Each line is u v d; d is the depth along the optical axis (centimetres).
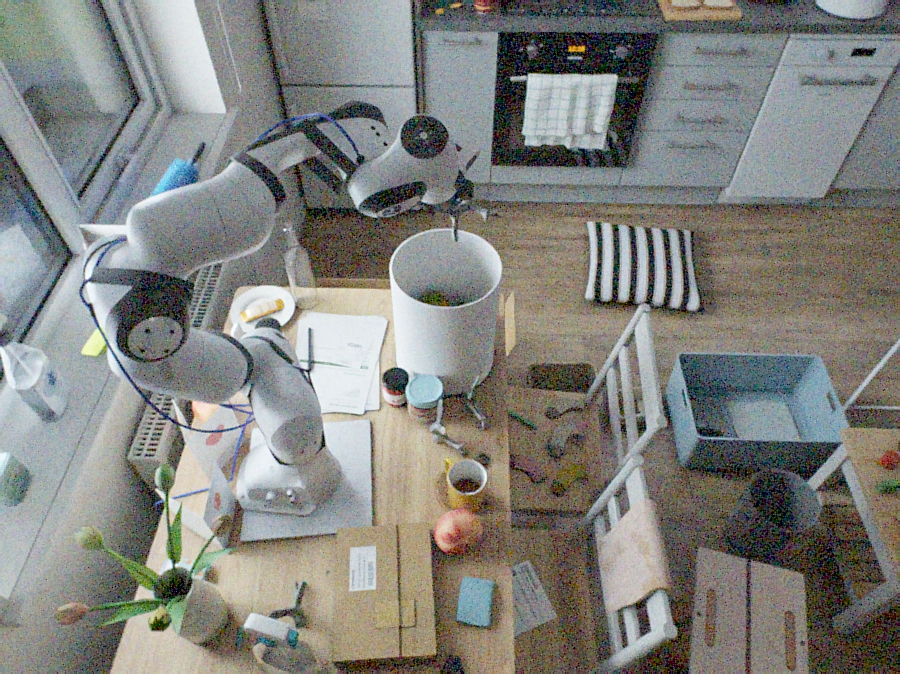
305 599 126.7
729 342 262.6
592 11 246.3
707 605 162.9
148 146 196.1
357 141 97.7
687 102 270.0
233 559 131.9
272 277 267.7
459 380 152.2
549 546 162.9
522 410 188.6
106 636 146.9
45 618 125.0
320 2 237.6
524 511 170.3
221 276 185.9
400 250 144.3
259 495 136.2
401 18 241.1
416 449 147.6
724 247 297.9
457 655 120.1
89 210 169.2
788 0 248.7
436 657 118.4
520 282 285.0
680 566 205.2
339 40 248.4
